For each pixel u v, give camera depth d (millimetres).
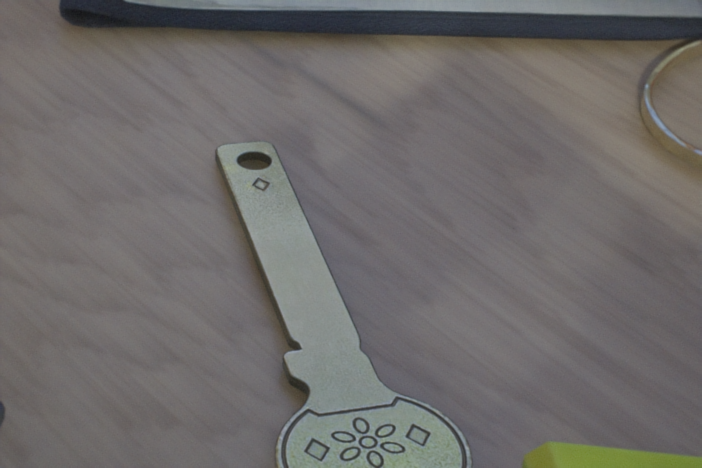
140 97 282
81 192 257
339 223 256
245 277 243
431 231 256
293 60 297
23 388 219
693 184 273
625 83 300
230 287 240
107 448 211
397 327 236
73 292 237
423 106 287
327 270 241
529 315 240
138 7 301
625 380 230
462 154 275
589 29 310
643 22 314
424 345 233
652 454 105
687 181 274
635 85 299
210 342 230
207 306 236
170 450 211
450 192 266
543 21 311
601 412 224
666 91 298
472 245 254
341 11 308
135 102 281
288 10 307
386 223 257
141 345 228
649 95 289
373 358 230
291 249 244
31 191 257
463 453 211
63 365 223
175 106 281
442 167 272
